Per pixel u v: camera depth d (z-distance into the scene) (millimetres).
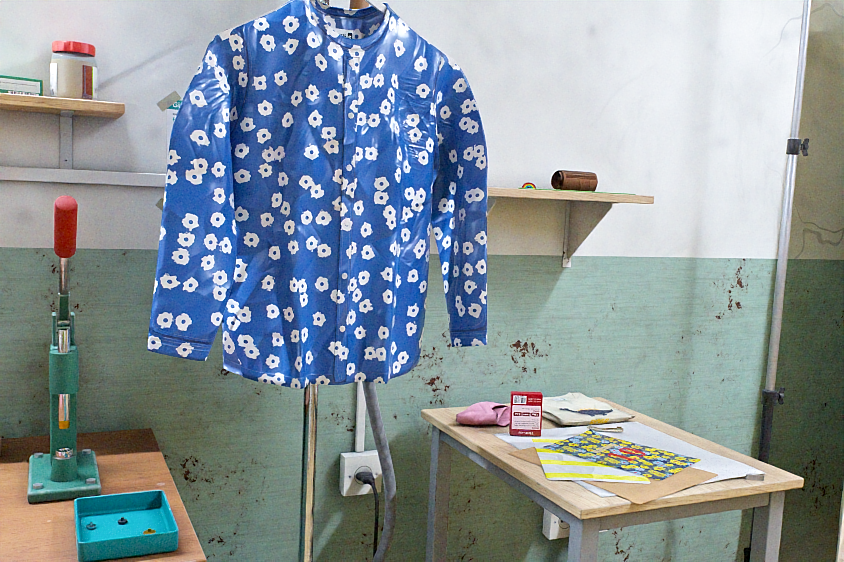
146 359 1599
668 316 2123
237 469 1701
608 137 1978
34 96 1348
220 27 1580
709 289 2169
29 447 1431
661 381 2140
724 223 2162
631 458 1515
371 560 1856
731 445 2272
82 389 1557
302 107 1319
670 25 2013
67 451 1233
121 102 1524
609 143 1982
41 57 1461
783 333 2301
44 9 1453
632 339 2084
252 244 1348
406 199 1441
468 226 1461
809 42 2207
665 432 1717
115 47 1508
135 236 1563
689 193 2102
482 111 1831
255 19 1302
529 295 1941
